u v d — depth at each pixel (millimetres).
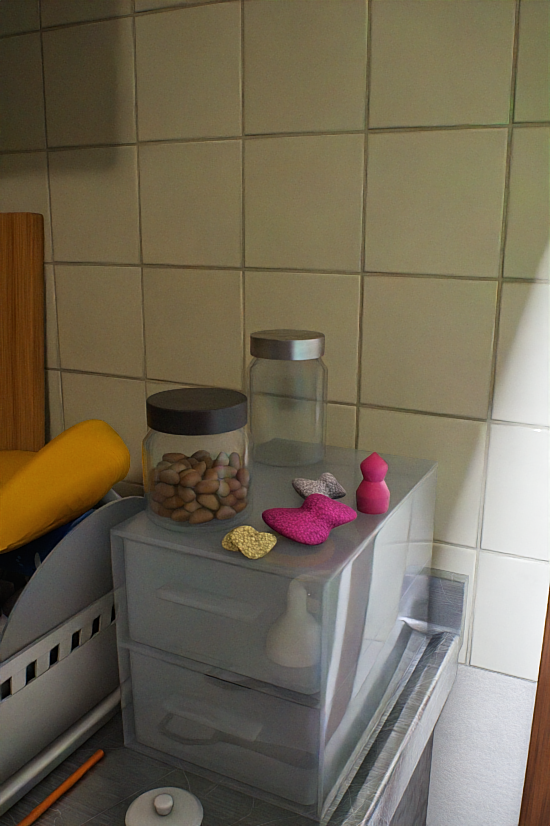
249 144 668
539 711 651
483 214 590
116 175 740
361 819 449
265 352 577
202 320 733
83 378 820
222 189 690
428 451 657
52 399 849
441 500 662
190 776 492
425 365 640
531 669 658
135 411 797
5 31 763
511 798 697
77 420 839
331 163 637
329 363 681
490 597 661
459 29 566
